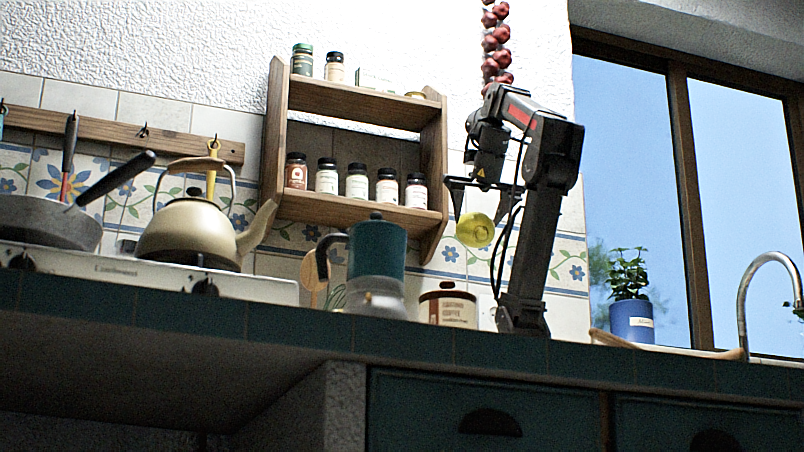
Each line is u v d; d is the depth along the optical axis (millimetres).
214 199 2297
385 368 1647
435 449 1628
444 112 2418
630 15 3014
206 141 2317
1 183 2149
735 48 3151
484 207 2520
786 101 3269
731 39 3106
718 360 1826
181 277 1716
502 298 1985
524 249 1952
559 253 2546
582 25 3066
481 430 1662
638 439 1754
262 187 2329
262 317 1575
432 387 1662
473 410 1672
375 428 1610
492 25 2678
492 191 2543
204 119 2354
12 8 2302
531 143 1958
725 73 3212
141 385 1793
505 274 2476
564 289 2516
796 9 3171
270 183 2265
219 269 1873
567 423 1719
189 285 1716
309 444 1638
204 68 2412
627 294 2662
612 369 1747
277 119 2294
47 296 1478
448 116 2589
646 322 2605
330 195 2249
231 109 2387
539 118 1946
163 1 2436
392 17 2634
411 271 2397
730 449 1806
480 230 2186
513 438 1678
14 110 2192
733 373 1827
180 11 2442
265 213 1911
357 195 2304
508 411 1692
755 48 3148
